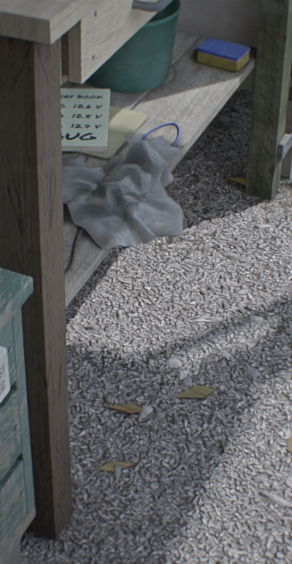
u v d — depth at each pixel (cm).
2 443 130.5
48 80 127.5
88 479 184.5
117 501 180.9
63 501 171.9
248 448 190.9
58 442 162.8
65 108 209.8
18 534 143.2
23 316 146.8
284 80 233.2
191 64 229.0
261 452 190.2
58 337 151.9
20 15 117.5
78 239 180.1
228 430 194.2
